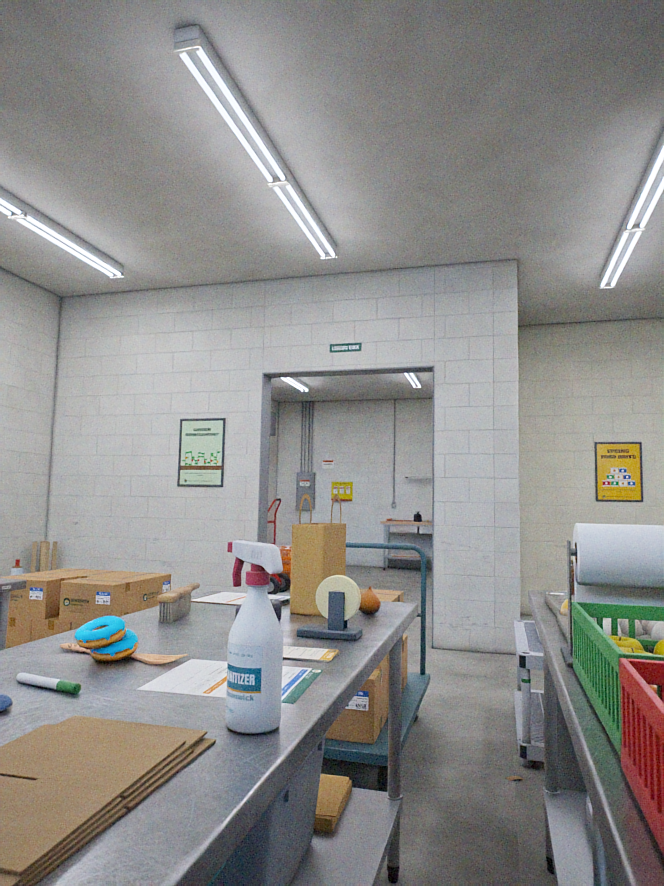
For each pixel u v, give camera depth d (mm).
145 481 5978
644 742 558
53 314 6339
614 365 6822
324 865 1570
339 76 3054
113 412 6148
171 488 5896
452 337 5319
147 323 6143
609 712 750
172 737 803
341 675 1156
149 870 532
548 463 6907
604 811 578
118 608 3966
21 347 5912
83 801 619
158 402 6024
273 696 865
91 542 6071
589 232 4712
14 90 3207
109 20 2727
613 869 528
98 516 6079
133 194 4267
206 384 5904
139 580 4195
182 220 4646
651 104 3218
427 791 2532
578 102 3214
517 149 3644
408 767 2762
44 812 596
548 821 1815
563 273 5539
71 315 6396
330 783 1946
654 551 1077
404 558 11230
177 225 4731
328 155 3745
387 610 1891
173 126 3487
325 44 2844
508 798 2485
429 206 4355
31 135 3600
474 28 2732
